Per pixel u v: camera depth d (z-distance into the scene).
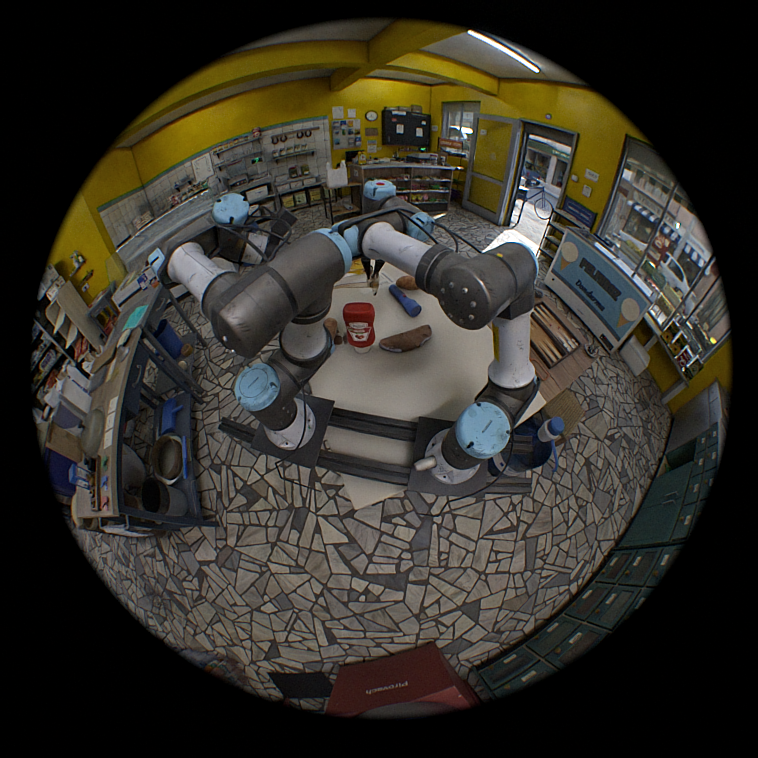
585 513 0.928
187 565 0.732
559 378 0.960
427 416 0.605
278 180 3.135
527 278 0.250
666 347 1.134
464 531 1.008
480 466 0.480
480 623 0.636
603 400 1.397
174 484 0.914
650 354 1.493
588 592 0.480
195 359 1.672
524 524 0.982
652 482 0.840
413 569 0.900
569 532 0.883
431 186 3.029
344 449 0.557
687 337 0.822
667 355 1.215
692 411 0.732
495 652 0.458
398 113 2.642
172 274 0.210
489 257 0.230
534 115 1.278
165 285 0.212
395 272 0.965
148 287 1.033
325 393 0.644
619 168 0.844
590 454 1.162
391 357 0.711
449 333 0.766
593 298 1.638
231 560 0.843
